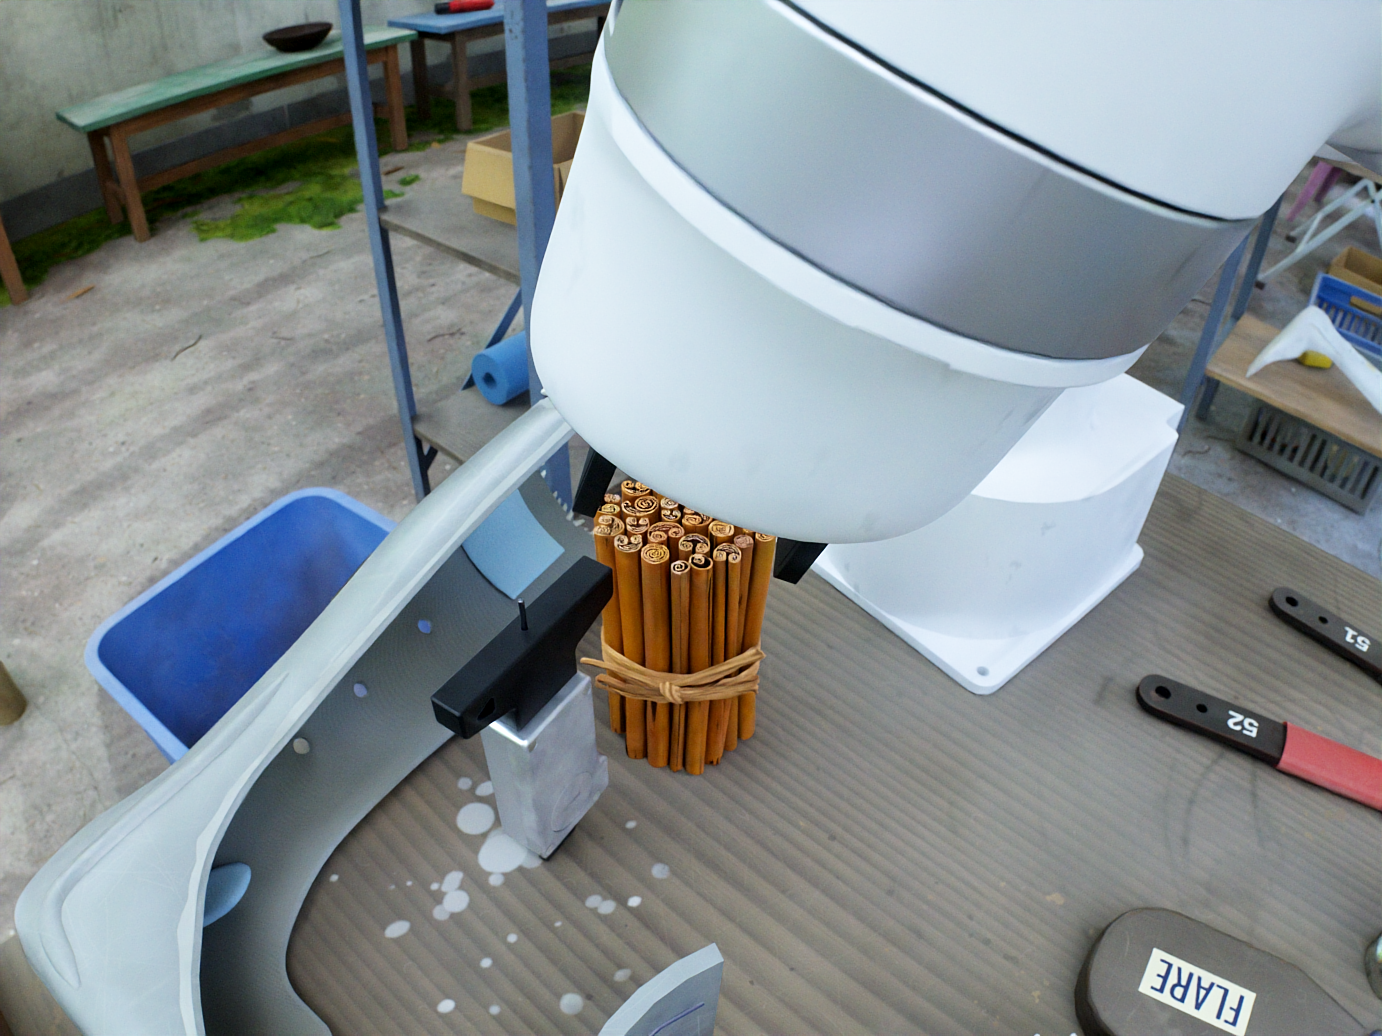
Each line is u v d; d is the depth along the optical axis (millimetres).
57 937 201
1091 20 58
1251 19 56
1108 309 82
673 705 297
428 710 328
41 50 2496
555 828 266
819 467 119
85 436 1824
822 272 83
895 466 119
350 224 2692
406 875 283
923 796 311
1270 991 230
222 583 1129
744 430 116
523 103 913
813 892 283
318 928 266
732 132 78
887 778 317
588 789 277
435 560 293
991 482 323
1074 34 60
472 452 1408
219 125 3149
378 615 282
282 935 253
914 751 326
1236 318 1778
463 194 1283
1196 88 61
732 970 262
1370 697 340
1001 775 317
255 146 2939
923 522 137
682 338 109
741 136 78
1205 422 1945
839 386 107
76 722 1247
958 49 63
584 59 3853
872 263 80
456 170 3059
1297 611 368
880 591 368
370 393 1946
